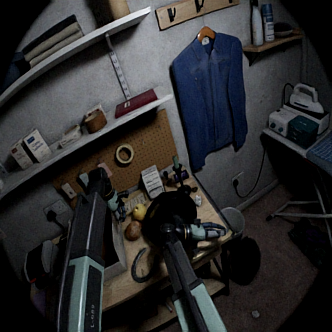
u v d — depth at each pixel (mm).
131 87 851
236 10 835
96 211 487
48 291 791
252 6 786
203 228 627
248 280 1165
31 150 653
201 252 717
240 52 888
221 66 884
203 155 1137
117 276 758
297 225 1346
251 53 986
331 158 781
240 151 1343
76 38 529
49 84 710
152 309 1059
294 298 1030
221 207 1600
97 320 327
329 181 1162
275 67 1093
